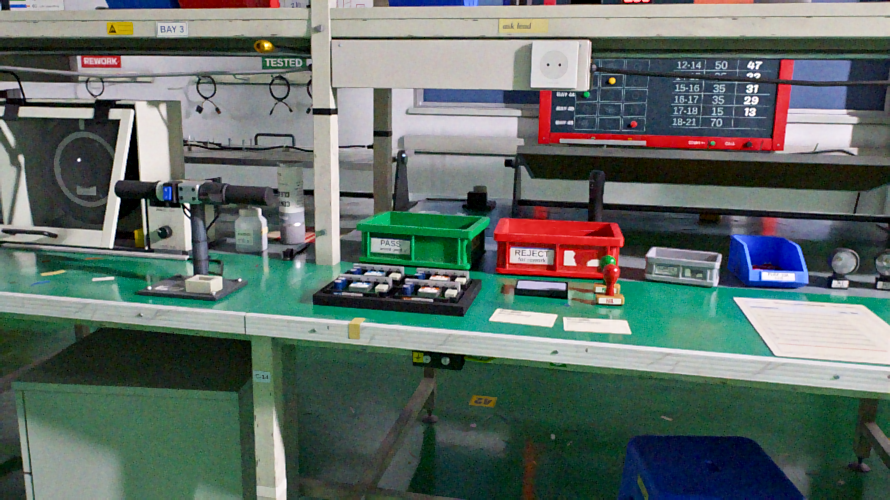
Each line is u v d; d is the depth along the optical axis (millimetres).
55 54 1817
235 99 4473
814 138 3816
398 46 1414
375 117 1864
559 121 3986
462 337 1125
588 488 2213
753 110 3764
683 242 1817
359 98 4303
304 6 4253
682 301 1310
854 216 1978
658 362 1067
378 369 3118
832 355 1046
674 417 2701
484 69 1387
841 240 1870
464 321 1181
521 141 4109
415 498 1838
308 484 1896
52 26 1570
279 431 1315
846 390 1079
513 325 1164
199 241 1332
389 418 2660
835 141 3798
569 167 2104
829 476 2302
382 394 2866
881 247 1792
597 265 1444
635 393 2910
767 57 1470
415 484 2222
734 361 1043
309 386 2932
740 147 3798
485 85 1393
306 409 2724
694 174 2073
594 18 1330
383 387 2933
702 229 1991
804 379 1026
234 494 1452
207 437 1431
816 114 3812
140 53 1764
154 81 4566
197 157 2121
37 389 1437
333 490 1879
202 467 1445
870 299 1339
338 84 1455
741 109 3776
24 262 1523
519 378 3043
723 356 1045
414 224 1685
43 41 2029
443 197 2500
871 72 3740
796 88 3830
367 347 1234
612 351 1078
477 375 3069
